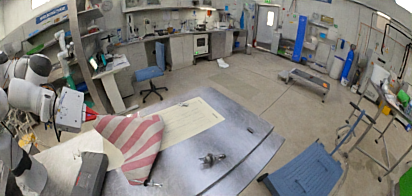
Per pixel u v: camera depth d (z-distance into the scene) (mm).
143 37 2481
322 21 2916
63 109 229
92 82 1262
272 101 2069
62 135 1183
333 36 2779
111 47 1990
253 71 3179
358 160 787
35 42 1009
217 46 3661
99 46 2266
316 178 798
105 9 1959
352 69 2591
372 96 1746
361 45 1993
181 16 3267
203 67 3357
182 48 3039
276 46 4631
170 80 2728
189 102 626
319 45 3437
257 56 4422
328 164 802
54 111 203
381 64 1295
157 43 1941
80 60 1057
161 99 2088
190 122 511
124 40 2620
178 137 445
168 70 3212
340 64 2709
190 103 619
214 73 3028
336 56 2829
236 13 4430
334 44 2929
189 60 3324
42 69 182
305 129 1469
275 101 2066
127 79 2034
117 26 2354
